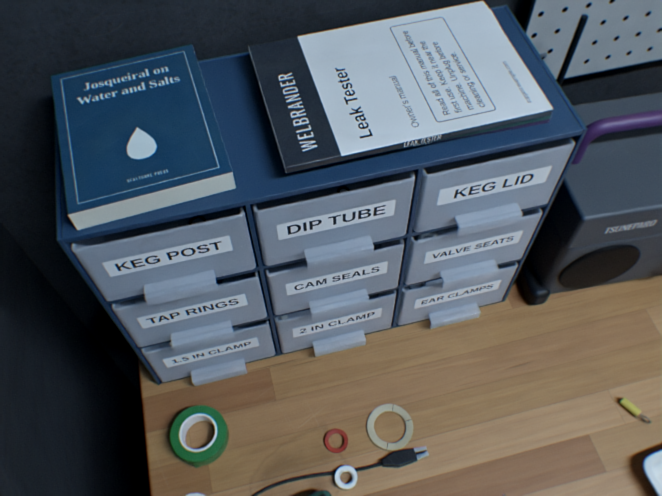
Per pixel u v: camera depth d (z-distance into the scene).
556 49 0.654
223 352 0.671
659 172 0.635
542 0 0.595
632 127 0.607
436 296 0.687
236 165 0.487
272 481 0.646
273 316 0.636
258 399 0.694
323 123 0.481
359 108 0.489
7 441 0.595
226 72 0.544
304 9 0.566
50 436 0.703
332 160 0.465
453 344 0.725
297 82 0.506
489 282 0.691
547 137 0.497
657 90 0.796
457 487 0.640
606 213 0.609
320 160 0.461
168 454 0.663
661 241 0.674
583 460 0.652
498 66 0.511
